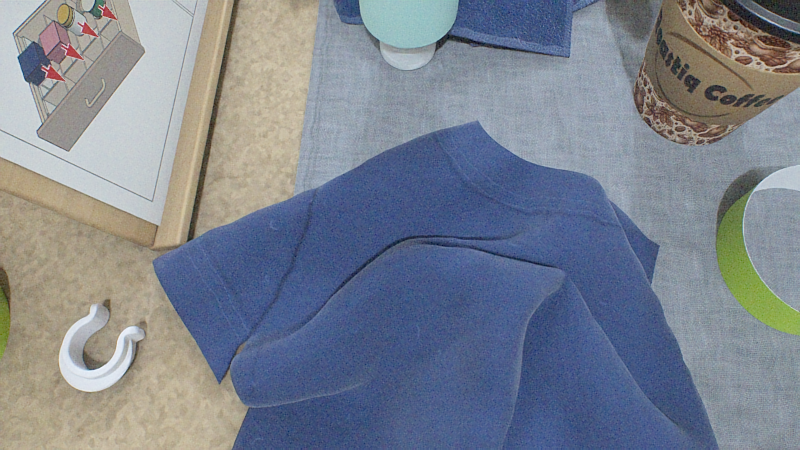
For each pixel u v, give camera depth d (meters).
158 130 0.298
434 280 0.249
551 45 0.329
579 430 0.245
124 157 0.279
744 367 0.275
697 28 0.241
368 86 0.327
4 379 0.276
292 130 0.319
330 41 0.337
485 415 0.231
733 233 0.279
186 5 0.323
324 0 0.346
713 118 0.280
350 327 0.247
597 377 0.241
